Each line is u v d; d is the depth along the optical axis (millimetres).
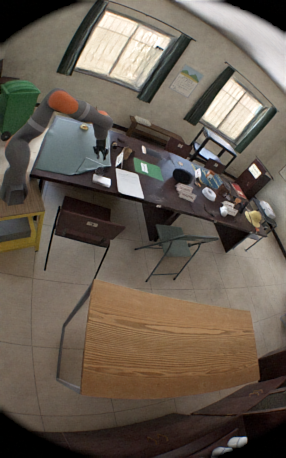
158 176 2126
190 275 2593
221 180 3019
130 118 3762
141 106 3777
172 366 769
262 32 1448
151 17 2153
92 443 692
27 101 2087
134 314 854
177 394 684
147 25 2419
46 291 1602
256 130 4394
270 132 4615
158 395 652
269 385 1385
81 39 2307
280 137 4763
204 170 2919
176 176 2230
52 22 1898
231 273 3054
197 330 952
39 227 1512
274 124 4402
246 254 3640
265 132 4611
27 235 1620
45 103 985
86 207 1758
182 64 3102
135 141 2395
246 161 5394
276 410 759
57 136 1719
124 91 3443
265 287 3341
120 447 652
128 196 1696
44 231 1935
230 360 915
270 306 3084
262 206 3197
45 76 2773
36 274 1640
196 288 2507
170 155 2631
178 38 2548
